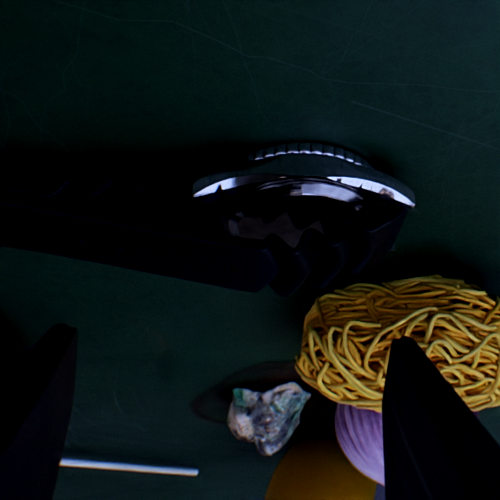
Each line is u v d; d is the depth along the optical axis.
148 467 0.375
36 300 0.212
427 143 0.164
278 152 0.156
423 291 0.206
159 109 0.145
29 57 0.130
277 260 0.156
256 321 0.240
